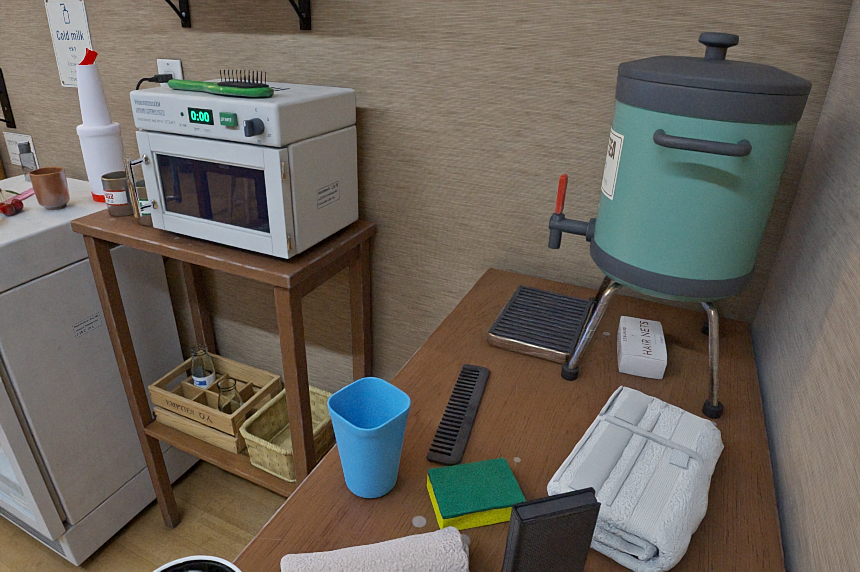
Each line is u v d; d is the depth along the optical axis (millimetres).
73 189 1279
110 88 1244
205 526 1439
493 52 858
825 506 428
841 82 637
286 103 777
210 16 1049
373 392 521
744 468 556
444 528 441
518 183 929
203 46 1085
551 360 722
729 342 782
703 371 714
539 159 898
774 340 709
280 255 866
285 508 496
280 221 838
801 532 463
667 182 563
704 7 716
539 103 861
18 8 1271
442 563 409
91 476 1263
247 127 758
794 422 555
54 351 1116
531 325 770
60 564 1305
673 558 417
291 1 919
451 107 924
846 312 482
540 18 809
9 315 1013
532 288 871
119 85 1228
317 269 913
